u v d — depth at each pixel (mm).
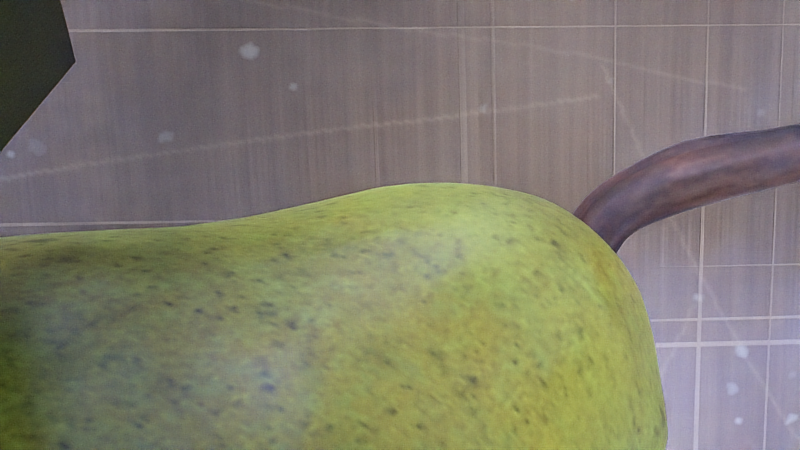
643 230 263
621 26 251
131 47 247
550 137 256
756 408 275
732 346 271
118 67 248
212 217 257
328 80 251
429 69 251
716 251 265
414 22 249
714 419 275
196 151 253
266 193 256
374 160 256
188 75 249
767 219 264
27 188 253
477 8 249
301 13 247
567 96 254
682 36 253
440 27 249
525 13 250
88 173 253
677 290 267
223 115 252
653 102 256
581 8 250
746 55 254
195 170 254
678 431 275
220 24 247
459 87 253
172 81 249
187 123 252
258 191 256
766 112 258
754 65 255
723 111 257
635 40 252
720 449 277
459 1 248
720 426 275
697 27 252
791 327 270
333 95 252
